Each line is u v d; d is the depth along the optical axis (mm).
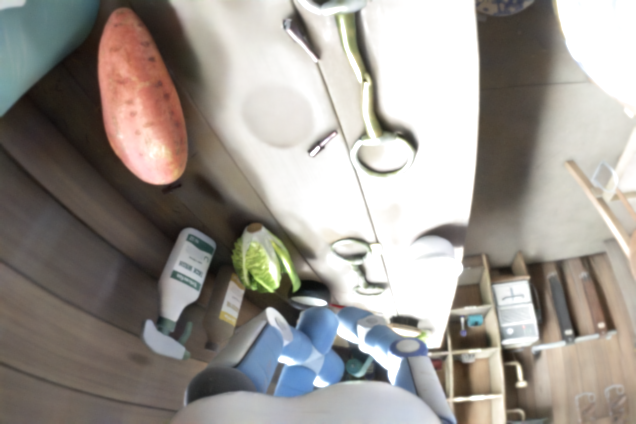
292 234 478
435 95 246
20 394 222
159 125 236
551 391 1368
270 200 412
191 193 424
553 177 1305
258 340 85
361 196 379
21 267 280
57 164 338
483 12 610
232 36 225
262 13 205
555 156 1193
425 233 426
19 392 222
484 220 1706
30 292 287
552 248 1847
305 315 133
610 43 154
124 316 444
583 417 1117
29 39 126
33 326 278
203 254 501
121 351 418
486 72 962
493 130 1174
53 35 152
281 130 309
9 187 273
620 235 832
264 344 85
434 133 281
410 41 209
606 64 174
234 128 314
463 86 231
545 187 1377
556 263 1956
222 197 422
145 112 222
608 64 172
